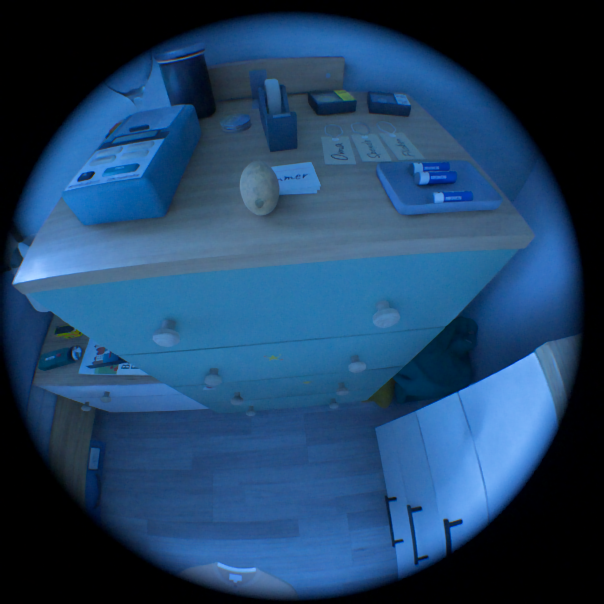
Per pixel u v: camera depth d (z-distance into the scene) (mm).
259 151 339
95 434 1037
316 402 941
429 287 325
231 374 567
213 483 942
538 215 630
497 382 328
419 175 272
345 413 1067
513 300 771
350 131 364
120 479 943
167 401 847
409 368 966
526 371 276
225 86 426
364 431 1026
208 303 315
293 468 966
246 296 308
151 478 949
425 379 933
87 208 251
